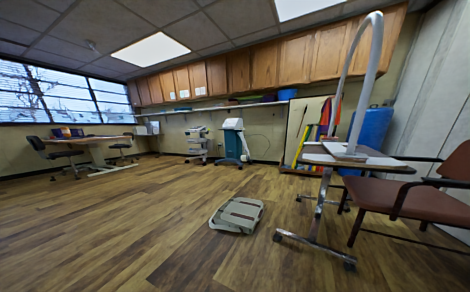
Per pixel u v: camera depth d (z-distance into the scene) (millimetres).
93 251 907
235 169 2558
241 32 1771
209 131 2882
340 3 1378
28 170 2461
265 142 2703
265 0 1327
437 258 803
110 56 2263
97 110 3174
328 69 1727
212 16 1501
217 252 877
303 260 811
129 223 1167
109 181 2125
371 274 727
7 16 1434
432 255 821
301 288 673
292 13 1489
